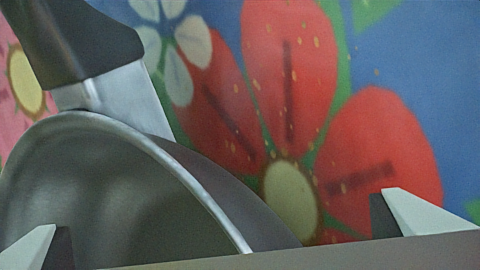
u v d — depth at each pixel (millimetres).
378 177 319
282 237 323
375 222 178
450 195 299
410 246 95
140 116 371
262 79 350
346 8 313
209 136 380
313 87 332
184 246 400
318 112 333
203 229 387
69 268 179
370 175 322
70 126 367
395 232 165
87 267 444
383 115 311
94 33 363
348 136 325
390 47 303
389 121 310
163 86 395
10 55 483
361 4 308
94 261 442
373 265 92
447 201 300
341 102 324
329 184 337
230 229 305
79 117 357
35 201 423
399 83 304
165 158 322
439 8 286
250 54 352
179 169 318
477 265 90
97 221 430
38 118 477
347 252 95
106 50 365
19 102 488
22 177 411
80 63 360
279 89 345
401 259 93
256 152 362
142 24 396
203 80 375
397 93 305
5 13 372
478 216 293
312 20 325
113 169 405
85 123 356
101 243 436
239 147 368
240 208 322
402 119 306
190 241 396
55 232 180
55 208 428
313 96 333
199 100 380
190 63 379
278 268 93
